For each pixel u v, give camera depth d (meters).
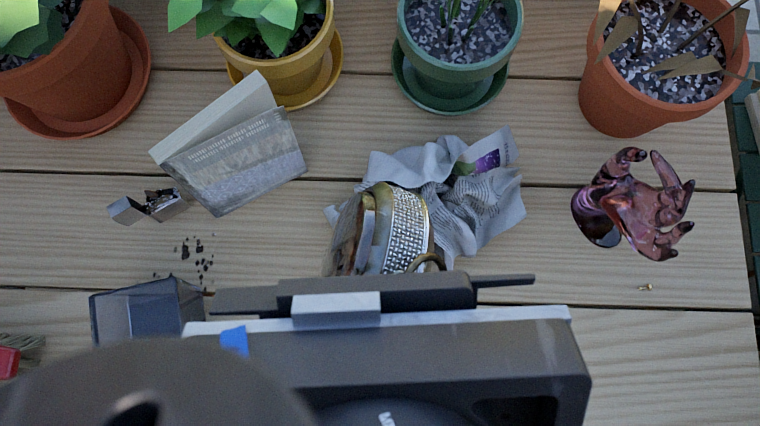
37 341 0.554
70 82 0.528
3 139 0.622
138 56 0.640
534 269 0.580
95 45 0.524
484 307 0.570
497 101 0.628
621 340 0.561
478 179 0.557
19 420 0.053
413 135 0.618
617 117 0.558
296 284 0.152
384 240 0.227
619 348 0.559
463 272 0.153
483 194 0.549
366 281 0.152
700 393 0.547
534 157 0.611
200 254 0.587
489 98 0.602
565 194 0.600
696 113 0.499
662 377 0.551
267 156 0.521
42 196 0.605
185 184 0.489
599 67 0.512
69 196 0.605
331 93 0.632
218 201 0.557
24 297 0.577
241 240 0.591
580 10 0.657
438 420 0.129
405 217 0.236
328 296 0.148
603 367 0.554
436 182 0.552
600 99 0.555
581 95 0.606
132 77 0.633
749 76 0.414
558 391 0.132
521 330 0.140
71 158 0.615
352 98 0.630
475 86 0.593
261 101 0.472
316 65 0.582
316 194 0.603
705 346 0.558
